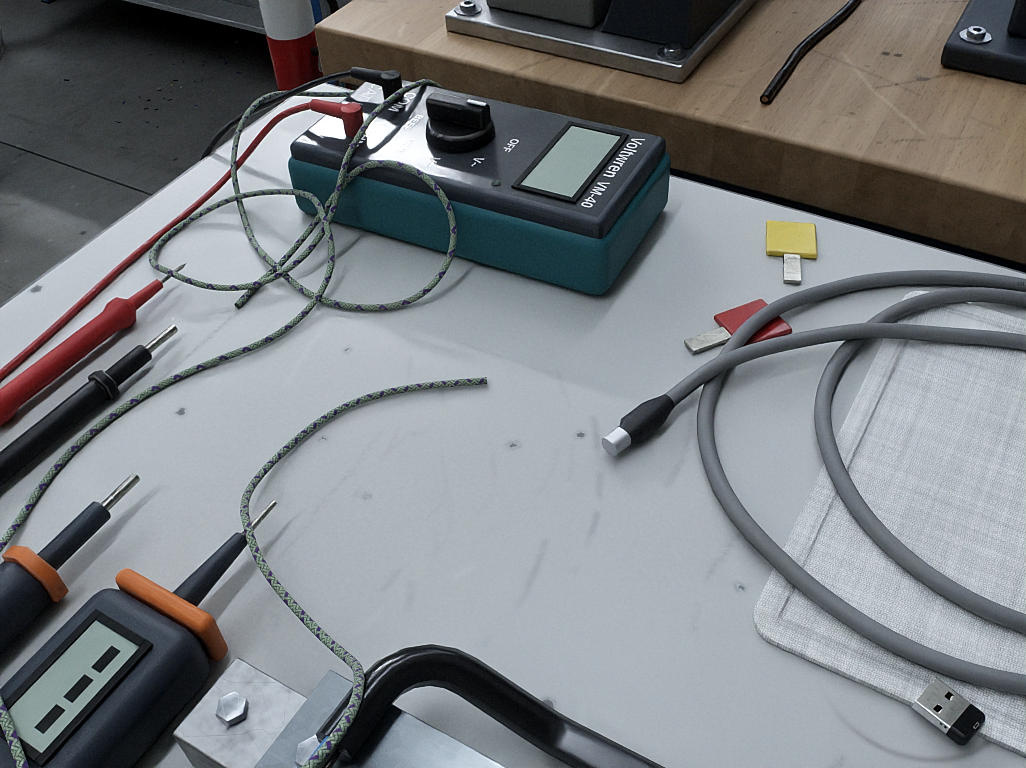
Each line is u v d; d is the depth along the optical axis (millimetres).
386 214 483
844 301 449
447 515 373
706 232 490
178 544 369
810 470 380
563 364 428
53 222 2111
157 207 529
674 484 379
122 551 368
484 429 403
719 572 350
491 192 450
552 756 298
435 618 342
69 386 433
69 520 380
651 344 434
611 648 331
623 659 327
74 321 465
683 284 462
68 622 317
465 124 473
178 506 382
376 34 662
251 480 378
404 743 285
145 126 2381
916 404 398
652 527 365
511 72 617
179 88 2509
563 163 462
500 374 426
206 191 537
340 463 394
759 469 382
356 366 433
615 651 330
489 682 297
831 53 615
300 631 341
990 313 434
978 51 580
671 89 591
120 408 418
